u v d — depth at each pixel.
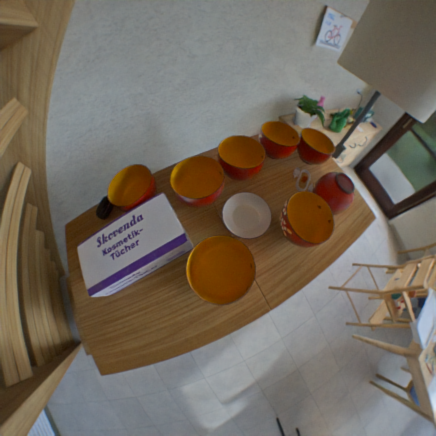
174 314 0.273
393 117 0.862
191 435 0.737
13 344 0.153
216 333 0.259
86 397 0.817
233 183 0.374
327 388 0.852
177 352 0.245
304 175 0.357
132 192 0.355
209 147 0.997
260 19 0.334
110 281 0.229
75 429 0.600
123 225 0.265
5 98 0.167
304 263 0.300
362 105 1.126
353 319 1.095
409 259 1.195
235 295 0.247
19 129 0.267
